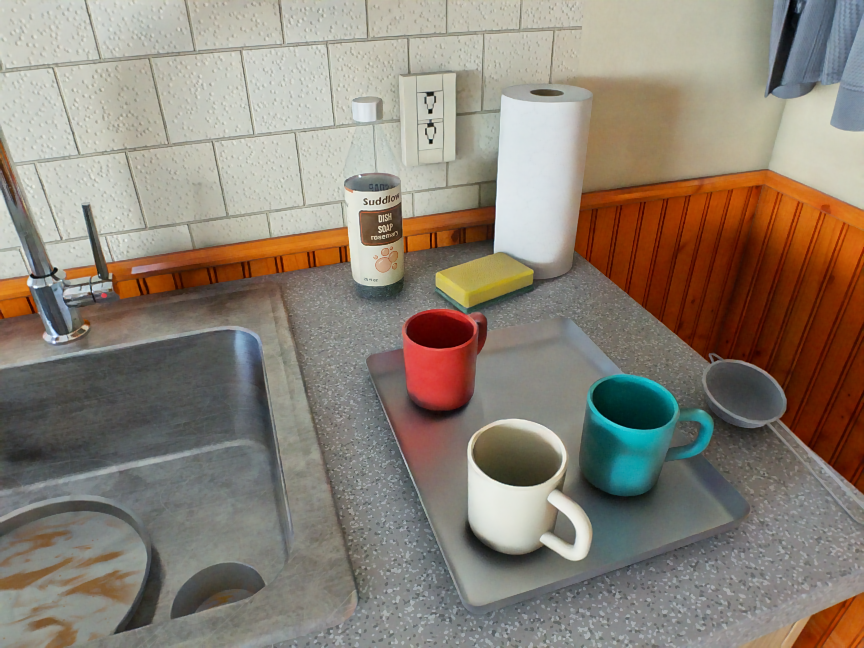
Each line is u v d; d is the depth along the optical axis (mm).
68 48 622
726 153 974
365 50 720
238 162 741
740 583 424
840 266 920
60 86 638
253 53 683
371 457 537
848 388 944
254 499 714
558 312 736
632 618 405
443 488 505
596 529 467
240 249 788
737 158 987
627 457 461
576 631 398
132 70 652
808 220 961
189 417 758
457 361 547
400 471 523
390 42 724
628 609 410
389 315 736
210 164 732
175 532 674
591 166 906
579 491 499
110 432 733
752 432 554
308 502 492
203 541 664
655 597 417
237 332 718
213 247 783
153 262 760
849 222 876
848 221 878
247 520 688
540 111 689
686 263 1075
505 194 769
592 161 902
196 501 712
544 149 711
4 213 684
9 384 666
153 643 391
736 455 530
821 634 1077
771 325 1076
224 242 788
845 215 879
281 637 395
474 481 424
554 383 619
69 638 563
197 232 770
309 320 729
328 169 782
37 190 684
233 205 767
